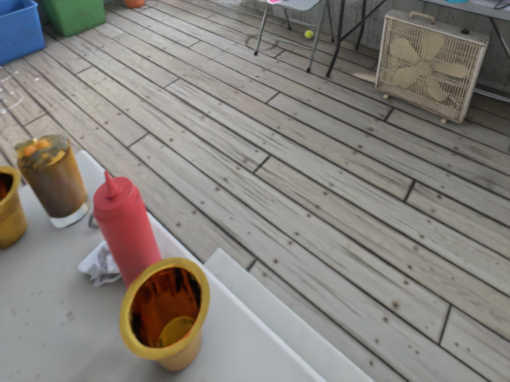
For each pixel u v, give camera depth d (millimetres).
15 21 2458
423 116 1952
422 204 1478
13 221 499
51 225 538
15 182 497
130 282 438
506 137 1799
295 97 2120
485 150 1727
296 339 418
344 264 1273
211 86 2231
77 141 1830
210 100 2109
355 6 2550
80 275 474
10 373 380
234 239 1361
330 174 1624
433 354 1034
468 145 1759
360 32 2466
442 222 1404
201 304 362
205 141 1817
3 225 485
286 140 1814
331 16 2719
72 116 2001
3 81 2313
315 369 392
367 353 1042
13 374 380
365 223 1410
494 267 1247
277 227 1403
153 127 1915
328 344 413
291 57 2513
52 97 2157
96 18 2965
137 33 2875
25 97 2160
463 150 1731
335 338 1077
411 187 1551
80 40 2789
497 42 2038
